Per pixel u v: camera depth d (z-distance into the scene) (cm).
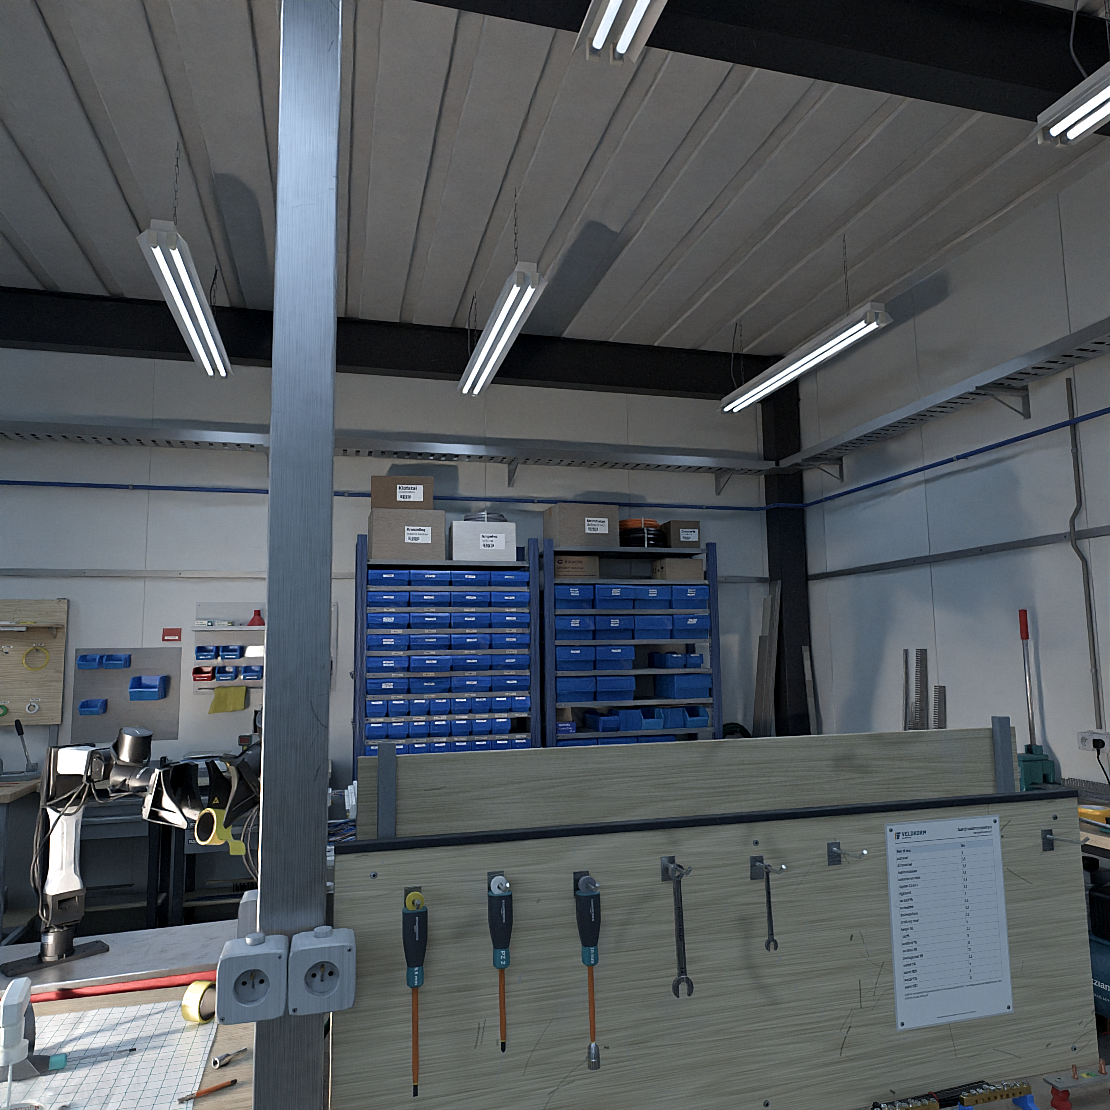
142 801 424.1
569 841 113.2
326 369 109.5
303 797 102.6
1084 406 363.7
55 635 453.4
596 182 367.9
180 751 468.5
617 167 353.2
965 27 264.2
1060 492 375.0
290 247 110.1
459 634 473.7
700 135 337.0
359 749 451.6
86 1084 128.0
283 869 101.1
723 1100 114.8
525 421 546.7
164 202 375.3
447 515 525.4
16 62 285.8
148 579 474.4
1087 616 358.0
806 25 247.3
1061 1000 131.4
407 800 116.5
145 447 482.1
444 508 525.4
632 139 334.0
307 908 101.3
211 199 379.0
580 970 111.5
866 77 254.9
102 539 470.3
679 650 557.3
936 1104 115.0
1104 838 285.7
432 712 465.6
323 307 110.4
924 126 328.4
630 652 500.7
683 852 117.4
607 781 124.6
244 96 304.9
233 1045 140.2
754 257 436.5
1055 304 379.3
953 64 261.0
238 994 93.7
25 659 448.4
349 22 269.9
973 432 427.0
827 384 555.3
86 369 478.4
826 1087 119.1
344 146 335.8
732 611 571.3
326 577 106.4
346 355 510.1
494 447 509.9
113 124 320.0
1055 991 131.3
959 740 142.2
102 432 451.1
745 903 119.0
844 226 408.2
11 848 441.2
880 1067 121.7
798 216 395.6
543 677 517.2
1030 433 381.9
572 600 496.7
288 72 112.8
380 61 288.0
